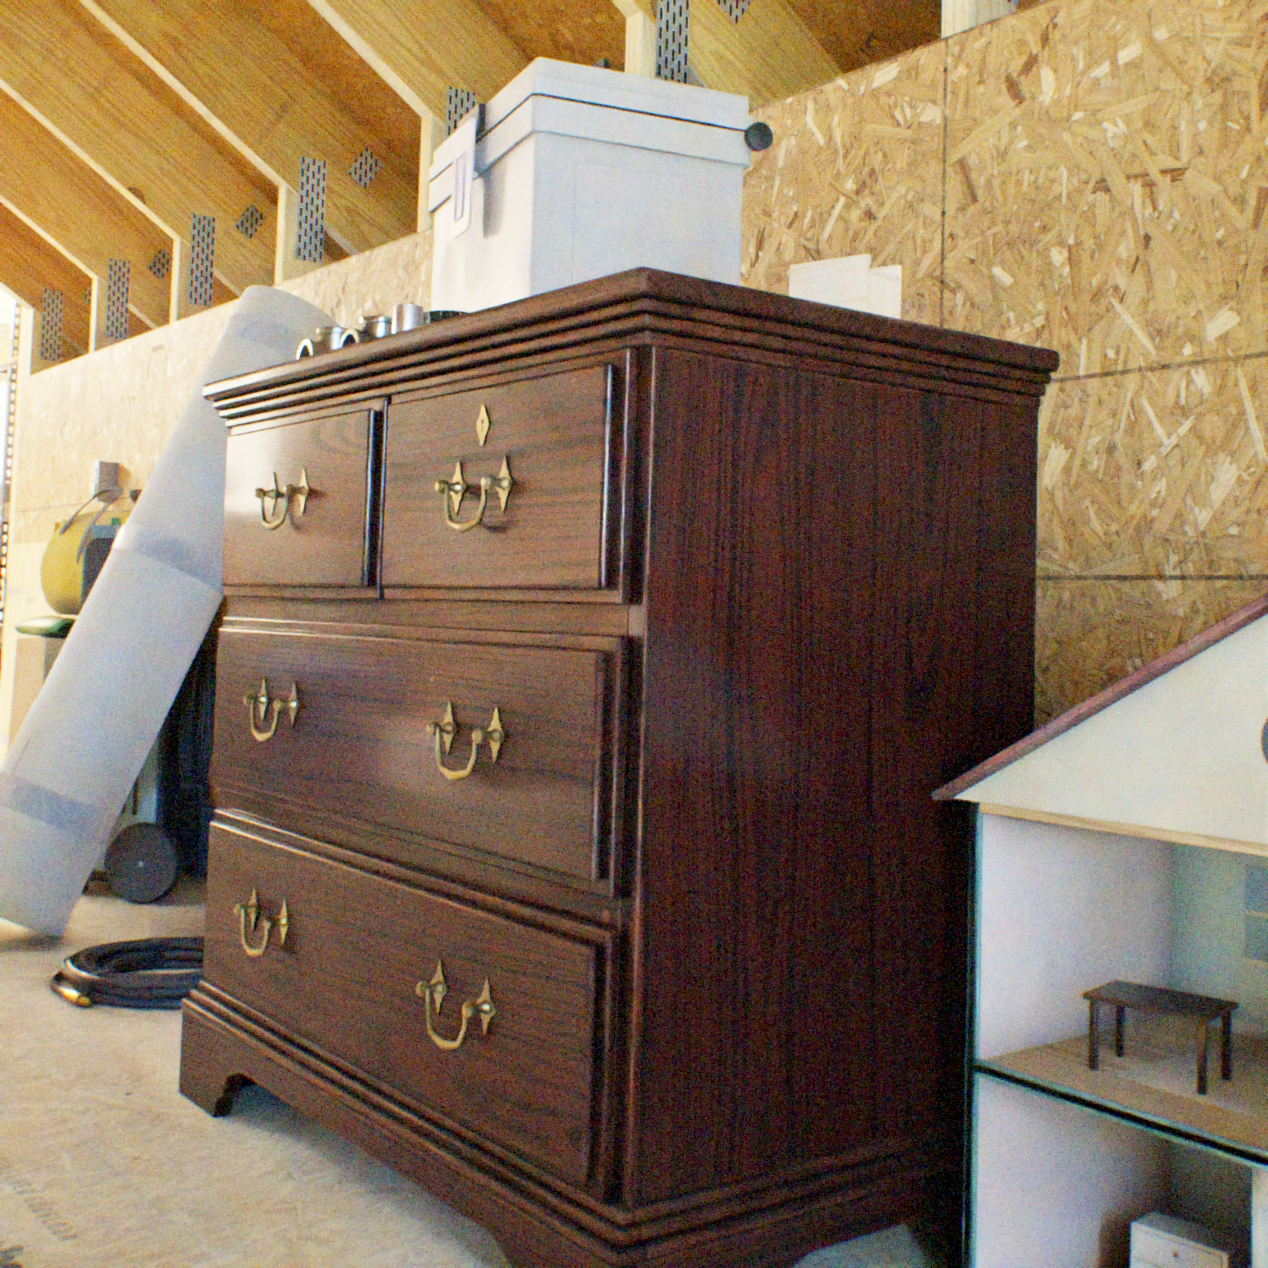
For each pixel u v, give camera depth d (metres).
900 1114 1.288
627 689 1.152
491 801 1.253
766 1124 1.197
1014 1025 1.249
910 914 1.303
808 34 2.409
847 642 1.267
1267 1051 1.273
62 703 2.505
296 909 1.531
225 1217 1.394
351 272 2.883
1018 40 1.634
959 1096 1.333
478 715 1.278
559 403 1.209
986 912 1.233
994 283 1.640
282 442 1.627
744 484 1.203
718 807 1.177
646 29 2.211
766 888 1.204
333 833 1.525
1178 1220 1.235
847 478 1.273
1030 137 1.613
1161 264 1.476
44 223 4.066
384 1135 1.357
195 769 3.012
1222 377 1.416
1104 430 1.516
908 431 1.319
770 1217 1.169
